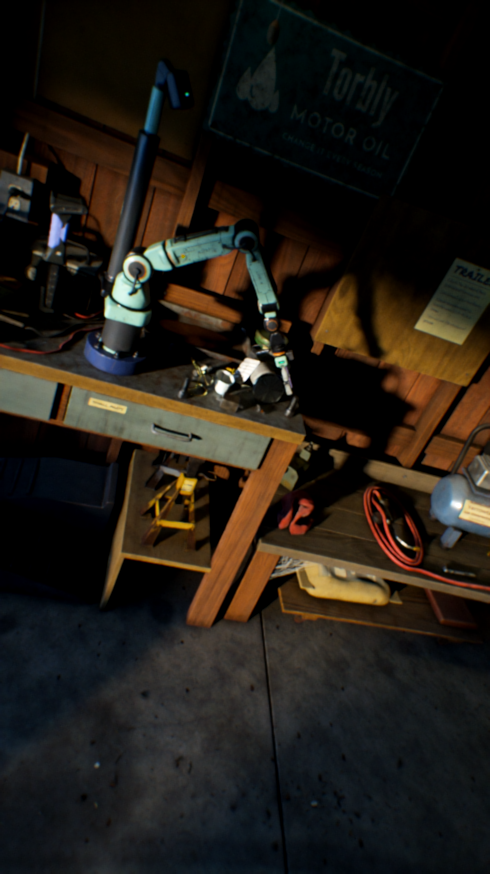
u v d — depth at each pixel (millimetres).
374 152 2028
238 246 1608
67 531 2404
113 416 1766
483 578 2460
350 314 2312
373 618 2538
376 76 1919
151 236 2194
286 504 2289
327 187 2161
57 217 1702
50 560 2224
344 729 2204
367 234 2156
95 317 1971
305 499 2268
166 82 1533
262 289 1717
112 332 1717
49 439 2607
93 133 1969
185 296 2202
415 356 2438
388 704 2356
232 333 2246
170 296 2197
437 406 2610
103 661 2070
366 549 2328
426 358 2448
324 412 2610
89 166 2059
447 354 2448
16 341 1701
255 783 1949
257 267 1668
